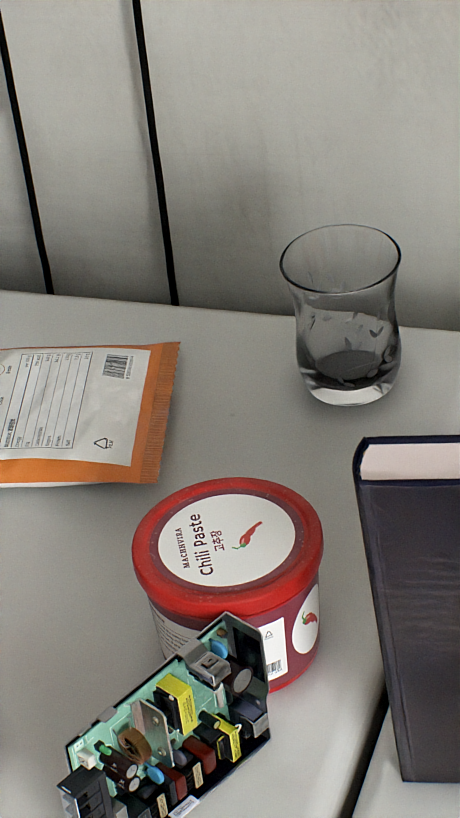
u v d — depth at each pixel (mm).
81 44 1619
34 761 1238
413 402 1459
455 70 1539
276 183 1646
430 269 1654
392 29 1533
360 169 1615
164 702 1166
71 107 1657
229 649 1214
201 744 1203
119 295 1760
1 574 1367
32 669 1297
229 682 1185
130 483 1424
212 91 1611
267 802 1195
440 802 1182
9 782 1227
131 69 1619
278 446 1438
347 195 1633
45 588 1352
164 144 1653
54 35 1621
